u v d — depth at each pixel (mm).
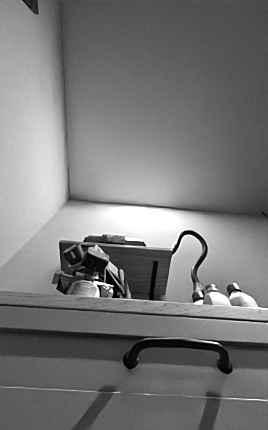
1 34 936
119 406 226
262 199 2088
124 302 359
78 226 1562
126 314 337
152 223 1729
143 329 315
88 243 890
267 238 1662
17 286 962
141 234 1535
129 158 1930
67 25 1552
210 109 1772
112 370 266
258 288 1099
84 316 327
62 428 206
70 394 232
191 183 2023
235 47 1606
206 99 1743
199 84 1701
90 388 246
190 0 1498
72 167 1961
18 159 1145
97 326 313
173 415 223
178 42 1593
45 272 1066
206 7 1513
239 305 529
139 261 915
